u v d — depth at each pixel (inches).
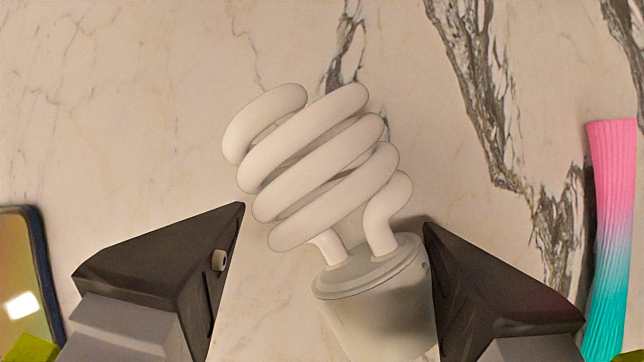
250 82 5.42
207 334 3.12
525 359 2.12
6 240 5.25
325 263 5.57
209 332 3.18
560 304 2.50
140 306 2.22
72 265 5.64
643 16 5.22
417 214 5.52
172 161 5.50
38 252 5.32
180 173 5.51
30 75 5.42
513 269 3.21
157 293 2.20
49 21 5.35
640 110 5.35
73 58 5.40
